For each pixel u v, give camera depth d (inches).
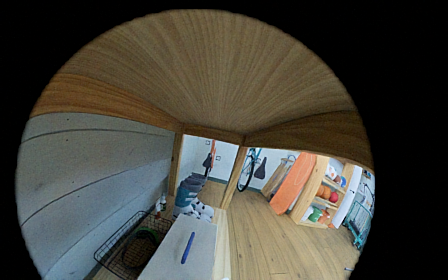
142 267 13.66
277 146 10.72
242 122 15.71
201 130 28.98
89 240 10.74
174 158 32.85
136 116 11.71
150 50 2.83
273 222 45.85
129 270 12.60
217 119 18.07
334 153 3.17
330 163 37.01
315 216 43.09
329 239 31.04
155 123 16.51
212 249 13.86
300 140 6.68
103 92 5.84
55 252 4.52
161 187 35.39
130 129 15.14
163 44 2.46
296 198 51.47
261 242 32.91
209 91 8.04
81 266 8.23
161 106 14.83
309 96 3.14
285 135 9.10
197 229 17.23
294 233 38.31
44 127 2.68
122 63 3.49
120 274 11.46
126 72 4.77
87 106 5.12
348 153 2.00
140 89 8.37
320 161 35.26
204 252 13.21
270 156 71.13
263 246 31.10
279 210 55.69
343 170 32.30
